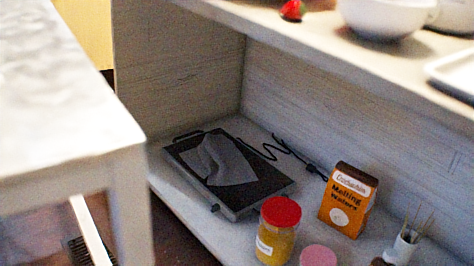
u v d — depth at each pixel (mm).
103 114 434
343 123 1264
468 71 504
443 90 441
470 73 498
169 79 1360
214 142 1346
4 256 1065
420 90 434
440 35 649
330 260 877
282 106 1461
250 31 622
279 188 1210
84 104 450
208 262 1140
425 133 1047
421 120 1046
